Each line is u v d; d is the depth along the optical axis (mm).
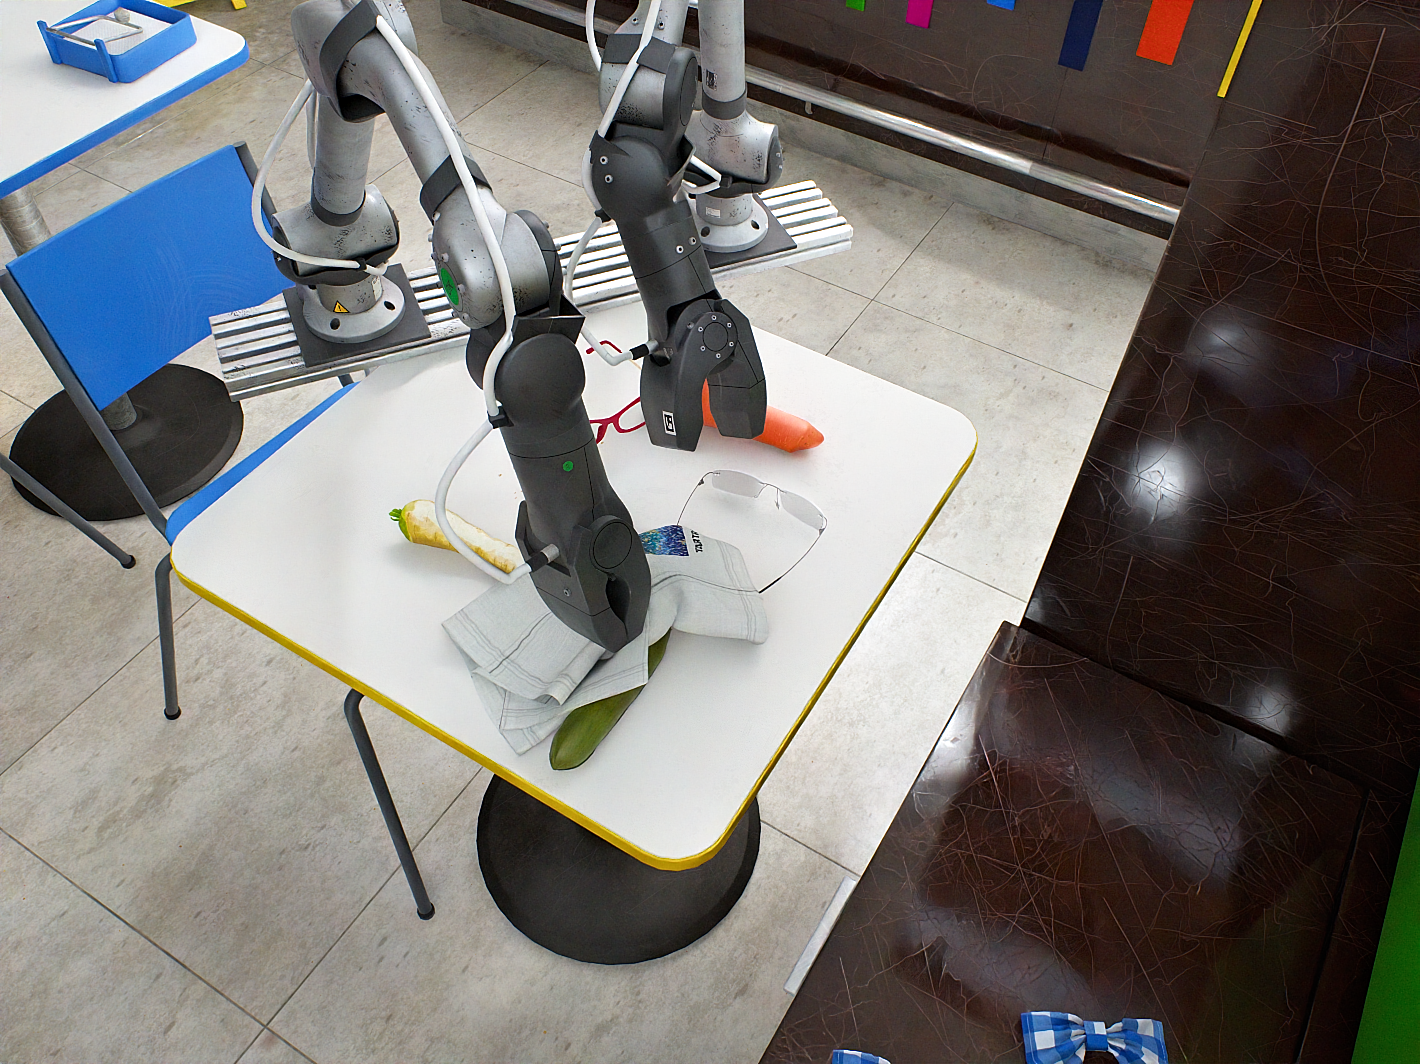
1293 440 1093
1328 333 1007
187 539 1103
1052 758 1336
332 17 814
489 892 1658
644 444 1202
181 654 1903
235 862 1676
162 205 1419
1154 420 1160
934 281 2601
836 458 1197
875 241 2691
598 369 1274
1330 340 1011
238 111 2971
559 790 945
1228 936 1206
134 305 1426
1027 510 2163
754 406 1037
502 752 966
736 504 1152
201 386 2277
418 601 1064
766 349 1304
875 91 2713
